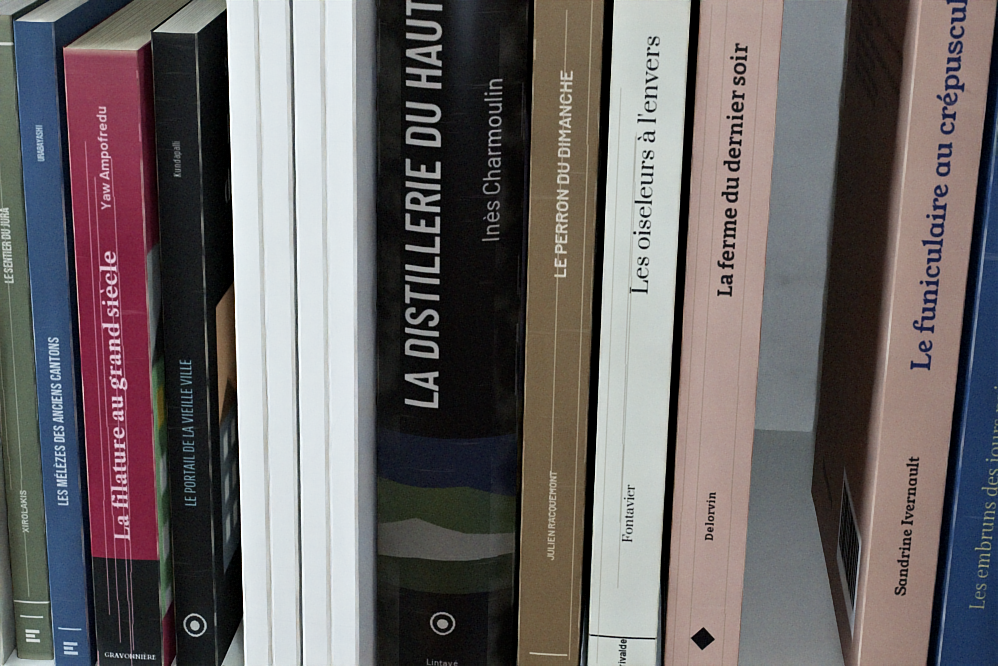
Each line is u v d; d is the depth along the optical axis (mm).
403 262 582
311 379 567
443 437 597
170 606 639
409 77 562
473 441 598
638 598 609
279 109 540
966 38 549
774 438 840
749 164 562
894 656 616
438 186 570
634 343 581
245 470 578
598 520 601
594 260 581
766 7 547
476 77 559
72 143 577
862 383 638
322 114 540
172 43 569
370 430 601
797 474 804
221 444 628
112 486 613
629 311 577
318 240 552
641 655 616
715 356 583
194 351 601
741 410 588
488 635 622
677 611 612
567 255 572
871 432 610
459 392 592
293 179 550
